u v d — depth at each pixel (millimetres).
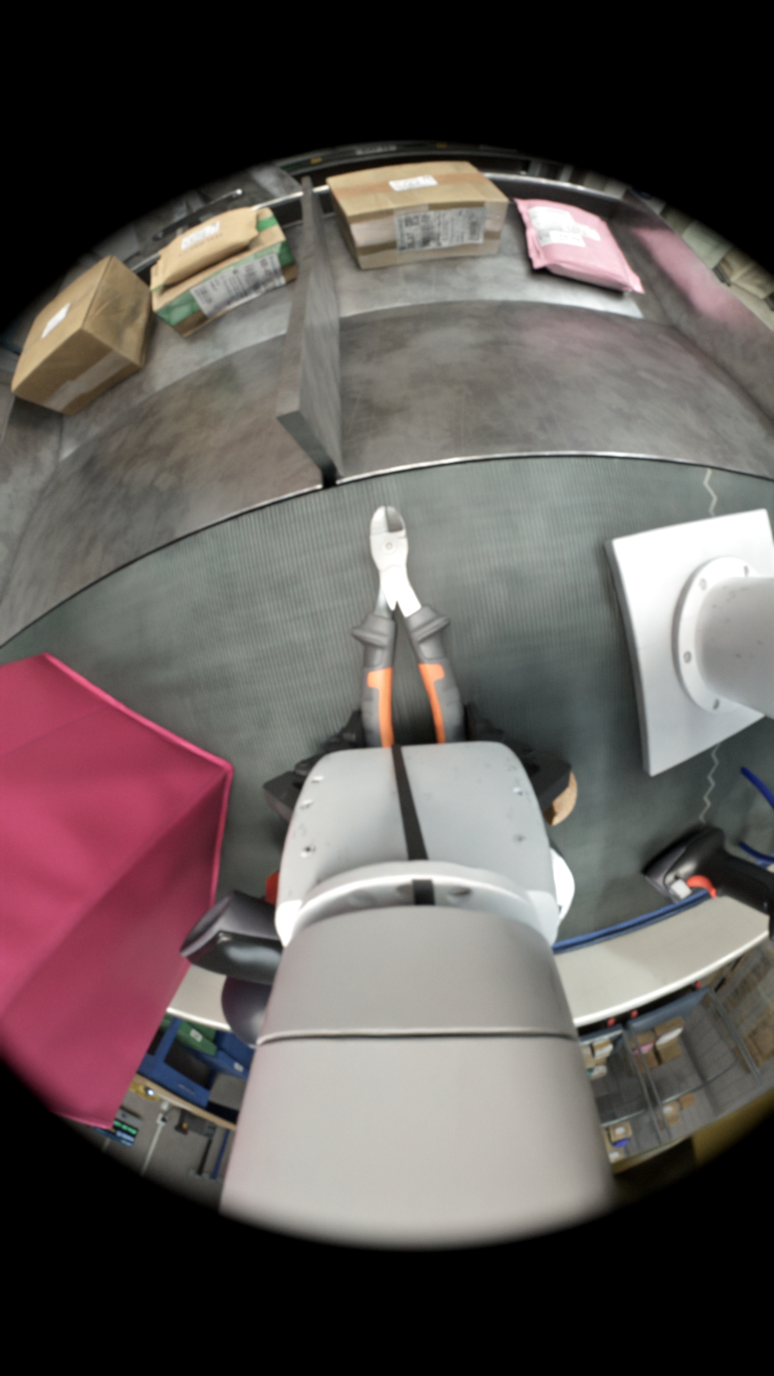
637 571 203
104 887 115
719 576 190
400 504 211
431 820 111
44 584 246
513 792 126
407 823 97
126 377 295
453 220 176
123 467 266
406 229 189
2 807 101
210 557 220
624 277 213
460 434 212
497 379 226
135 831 156
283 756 260
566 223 174
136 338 250
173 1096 727
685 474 192
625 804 267
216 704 250
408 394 229
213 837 263
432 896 73
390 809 118
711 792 265
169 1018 1130
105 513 250
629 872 289
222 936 119
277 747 258
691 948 249
